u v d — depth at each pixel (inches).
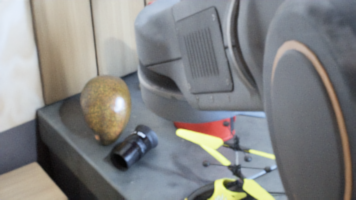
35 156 56.01
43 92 54.00
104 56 55.04
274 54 12.85
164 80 23.49
